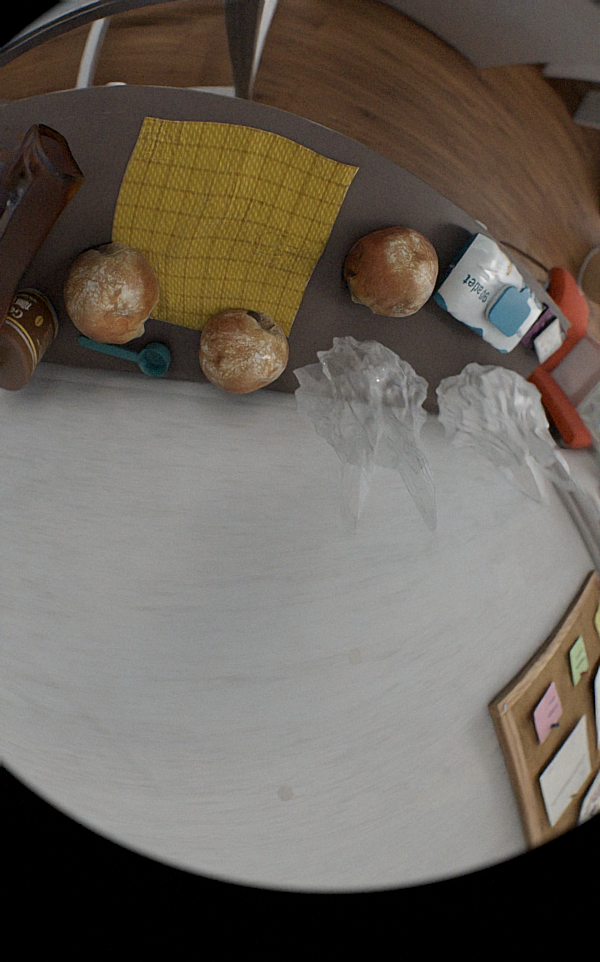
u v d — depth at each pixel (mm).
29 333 157
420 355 409
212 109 126
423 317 355
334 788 76
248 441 317
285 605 206
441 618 244
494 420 369
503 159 748
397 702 160
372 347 374
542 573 351
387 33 323
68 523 159
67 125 75
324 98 534
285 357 294
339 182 205
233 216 206
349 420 422
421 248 233
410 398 483
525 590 312
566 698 154
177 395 314
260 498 274
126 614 139
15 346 139
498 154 731
